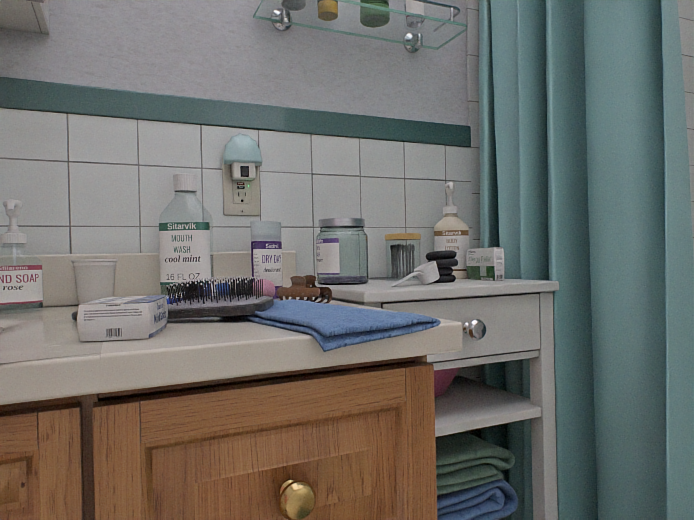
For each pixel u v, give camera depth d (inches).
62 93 33.75
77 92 34.11
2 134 32.51
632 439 32.77
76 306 32.81
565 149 36.74
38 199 33.28
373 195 43.30
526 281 35.46
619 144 32.72
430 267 33.83
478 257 38.75
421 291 30.73
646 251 32.24
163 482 17.26
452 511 34.81
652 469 32.23
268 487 18.50
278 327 20.12
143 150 35.90
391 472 20.87
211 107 37.68
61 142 33.84
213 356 16.61
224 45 38.57
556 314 36.13
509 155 40.92
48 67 33.84
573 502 37.11
